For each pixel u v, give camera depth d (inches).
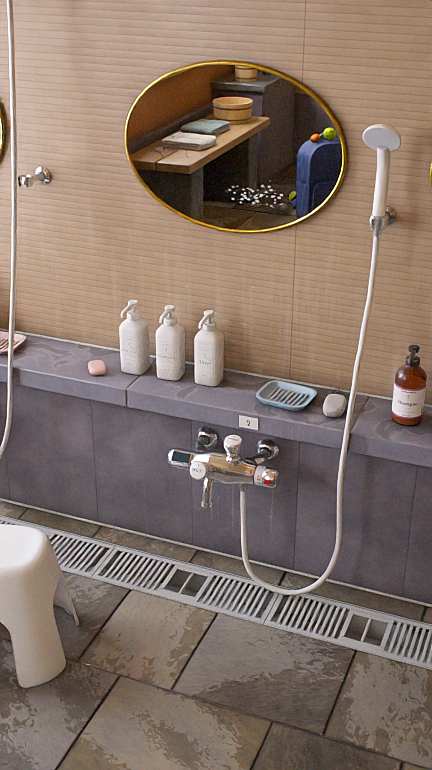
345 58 85.06
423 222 88.67
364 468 95.25
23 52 96.51
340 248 92.76
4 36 96.55
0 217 106.03
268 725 85.09
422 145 85.76
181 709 86.66
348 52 84.75
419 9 81.10
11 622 86.72
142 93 93.09
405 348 94.64
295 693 88.50
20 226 105.54
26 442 110.70
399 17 81.96
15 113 94.76
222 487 102.86
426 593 98.81
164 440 103.10
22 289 109.08
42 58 96.01
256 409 95.56
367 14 82.82
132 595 100.60
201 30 88.81
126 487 107.92
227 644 94.13
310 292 95.91
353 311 95.04
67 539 109.28
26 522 112.11
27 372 103.36
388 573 99.53
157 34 90.54
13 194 97.48
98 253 103.26
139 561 107.40
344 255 92.91
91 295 105.90
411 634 97.58
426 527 95.46
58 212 102.95
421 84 83.60
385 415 94.57
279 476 93.71
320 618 97.59
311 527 100.71
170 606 99.06
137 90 93.68
